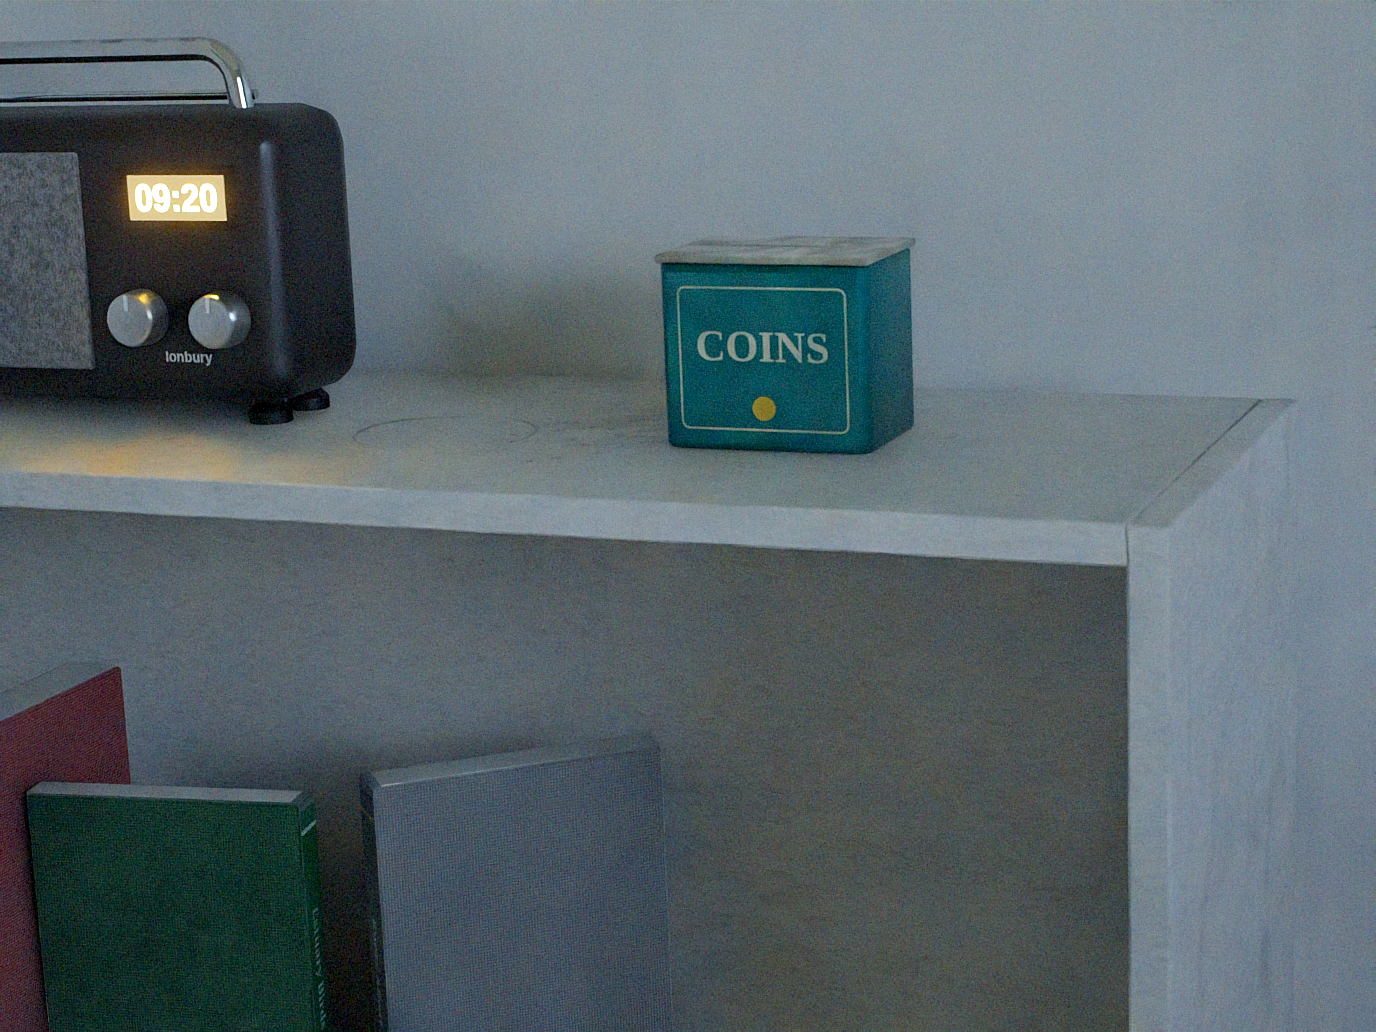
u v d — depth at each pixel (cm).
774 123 143.9
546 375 151.8
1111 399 138.3
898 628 146.2
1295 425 136.0
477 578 155.0
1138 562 112.1
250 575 160.6
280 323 138.3
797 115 143.3
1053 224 139.5
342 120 153.2
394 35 150.9
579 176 148.6
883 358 128.0
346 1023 164.7
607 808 142.5
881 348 127.7
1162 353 138.8
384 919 139.6
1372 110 132.4
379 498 124.7
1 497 132.5
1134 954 115.8
